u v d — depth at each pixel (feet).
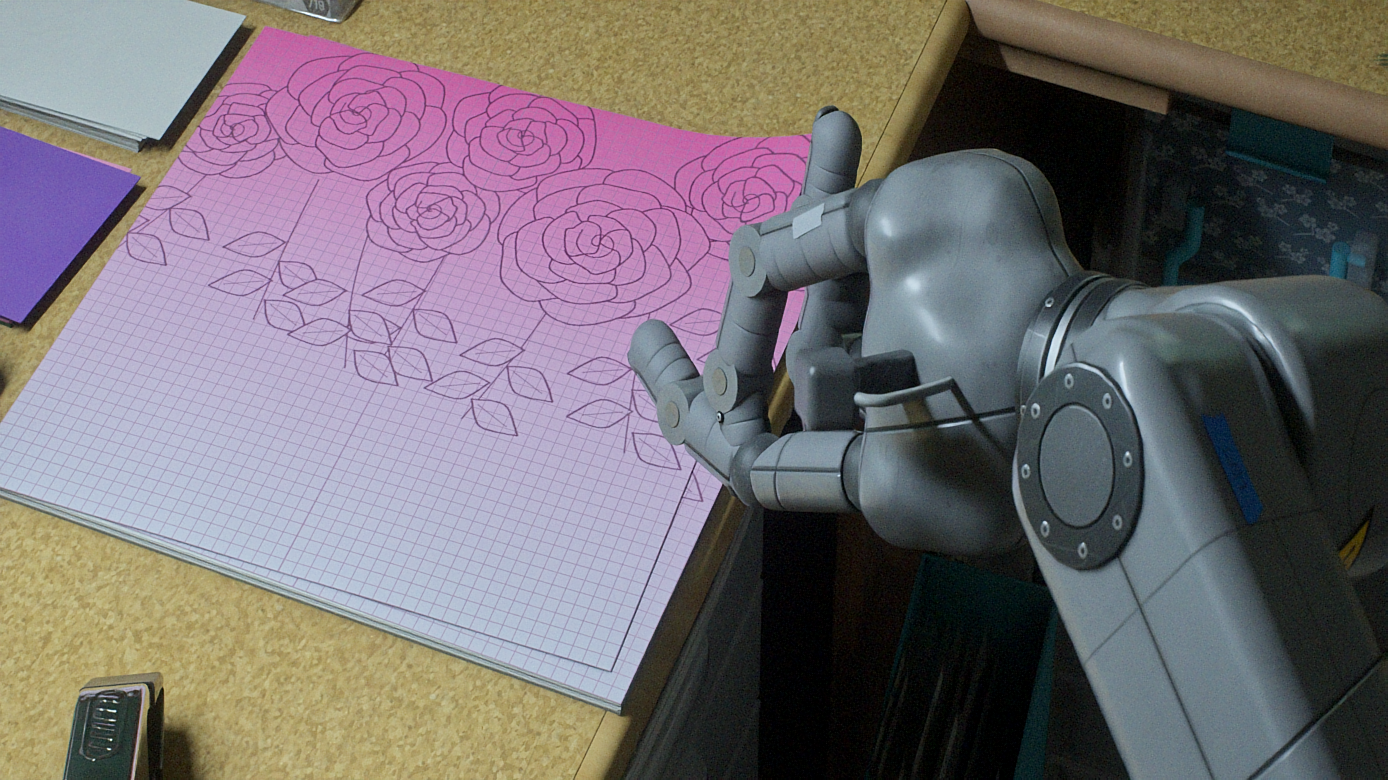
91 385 4.002
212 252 4.213
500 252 4.221
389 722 3.588
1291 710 2.451
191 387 4.002
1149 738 2.552
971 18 4.752
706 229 4.266
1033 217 3.021
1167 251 5.693
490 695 3.622
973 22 4.754
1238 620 2.479
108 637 3.685
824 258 3.144
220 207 4.288
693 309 4.135
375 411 3.972
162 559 3.786
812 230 3.148
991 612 5.920
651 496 3.858
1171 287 2.904
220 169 4.353
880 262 3.049
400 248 4.225
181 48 4.546
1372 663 2.546
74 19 4.599
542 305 4.136
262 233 4.246
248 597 3.739
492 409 3.977
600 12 4.688
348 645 3.680
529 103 4.482
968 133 6.154
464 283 4.170
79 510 3.826
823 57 4.607
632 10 4.693
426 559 3.768
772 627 6.660
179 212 4.277
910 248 3.027
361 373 4.028
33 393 3.988
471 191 4.323
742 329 3.265
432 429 3.947
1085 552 2.588
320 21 4.660
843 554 5.930
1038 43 4.724
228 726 3.580
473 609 3.706
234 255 4.209
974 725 5.864
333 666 3.654
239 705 3.605
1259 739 2.461
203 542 3.785
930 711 5.671
